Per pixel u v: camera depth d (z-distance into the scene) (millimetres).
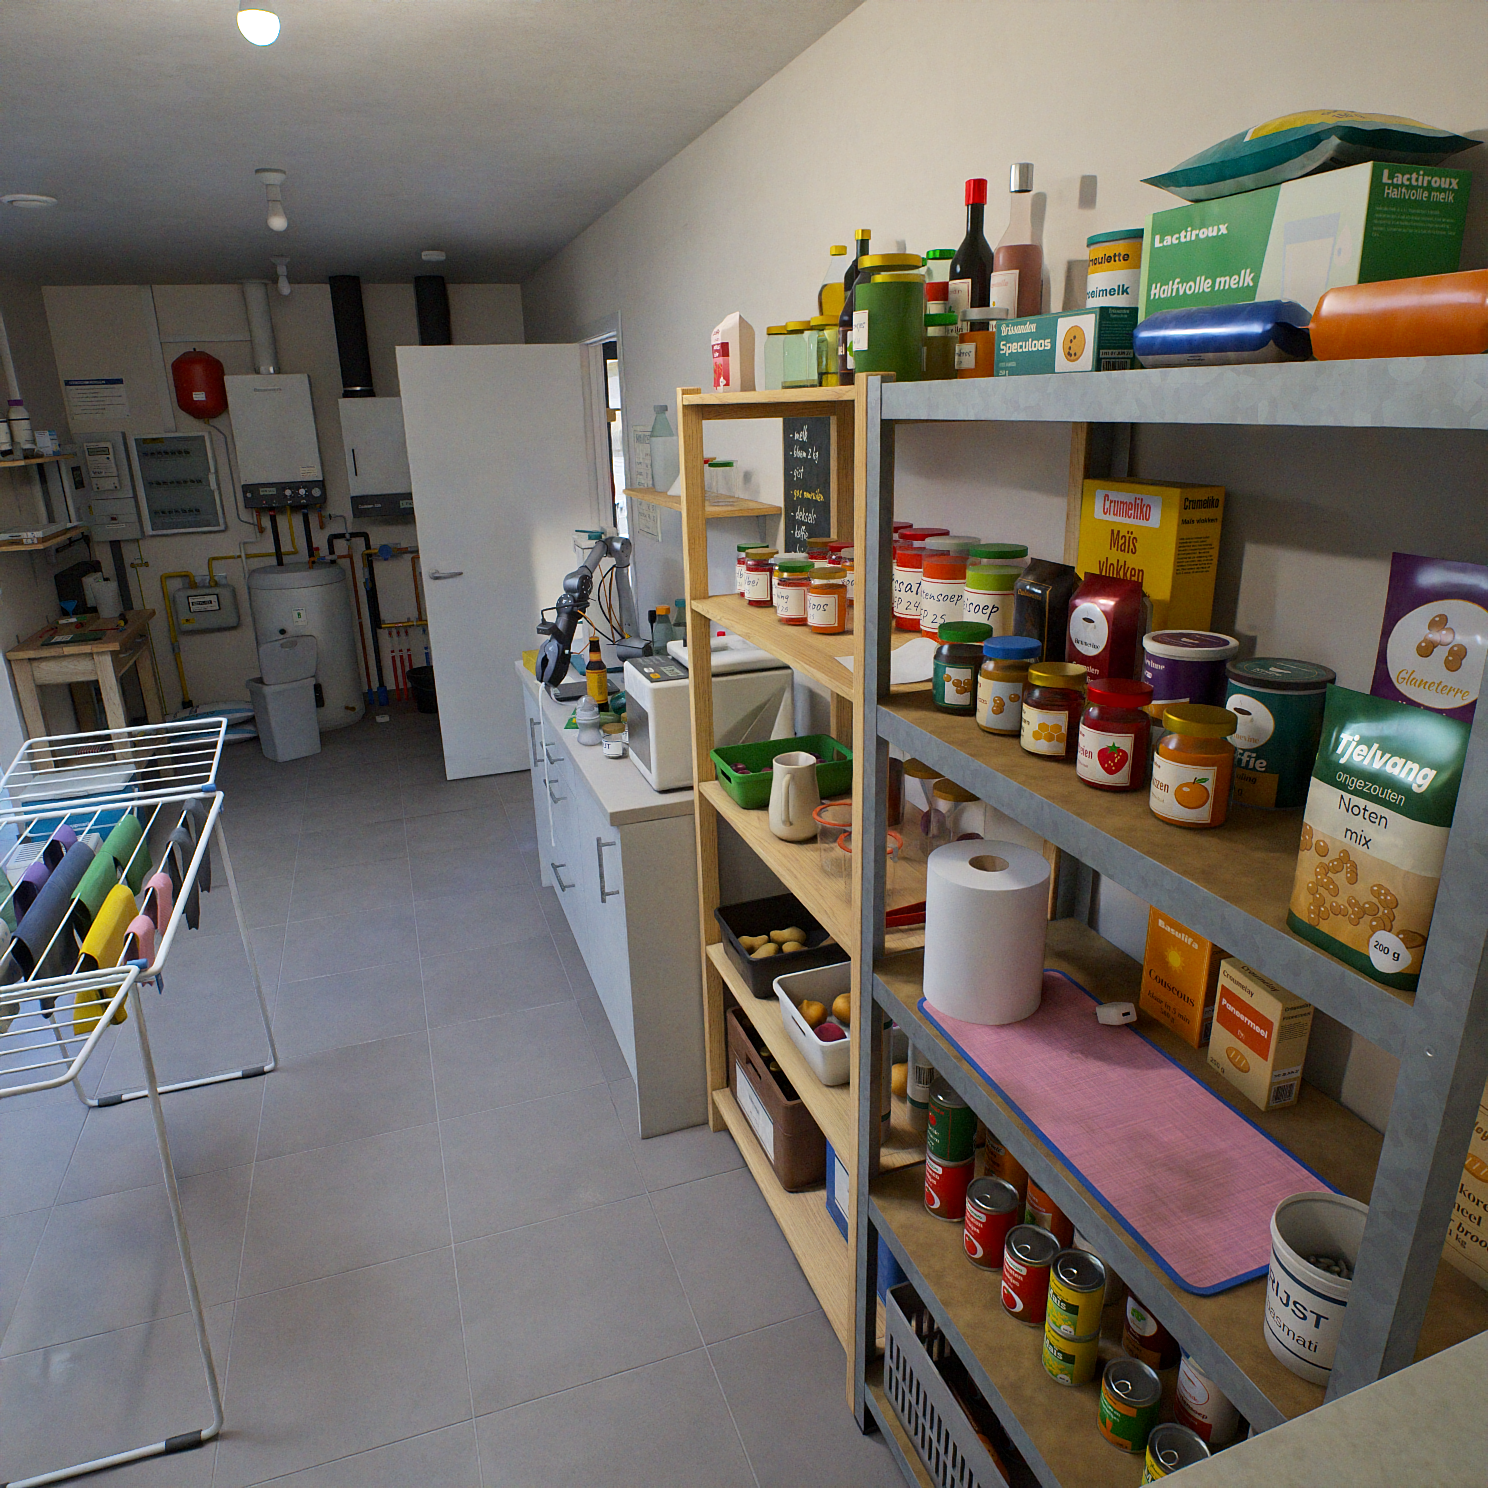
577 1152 2586
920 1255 1552
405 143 2906
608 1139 2630
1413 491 1053
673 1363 2000
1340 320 795
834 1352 2014
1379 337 765
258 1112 2760
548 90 2467
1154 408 844
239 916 2674
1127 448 1428
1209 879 880
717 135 2801
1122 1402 1224
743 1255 2256
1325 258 929
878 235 2039
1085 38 1414
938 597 1693
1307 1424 268
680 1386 1951
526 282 6042
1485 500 984
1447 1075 665
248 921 3818
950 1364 1822
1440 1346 902
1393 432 1065
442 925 3754
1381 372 649
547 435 4887
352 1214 2397
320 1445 1848
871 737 1437
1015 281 1475
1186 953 1330
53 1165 2570
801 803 1977
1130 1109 1221
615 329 4123
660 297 3507
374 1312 2130
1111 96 1383
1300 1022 1183
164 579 5994
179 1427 1883
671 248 3321
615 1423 1881
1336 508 1143
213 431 5953
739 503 2816
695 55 2250
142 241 4283
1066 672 1153
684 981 2530
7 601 4427
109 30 1957
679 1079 2610
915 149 1867
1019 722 1251
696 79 2419
